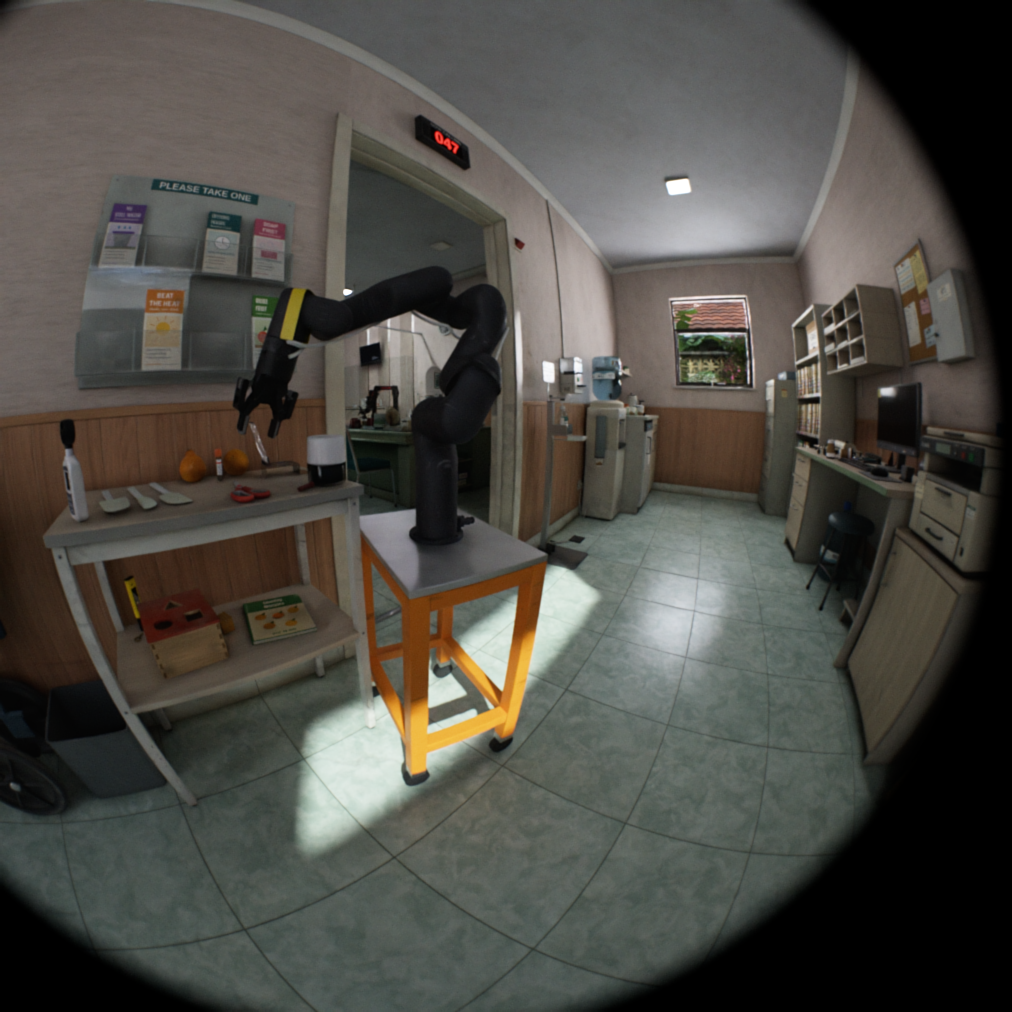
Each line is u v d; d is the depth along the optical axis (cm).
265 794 52.6
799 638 64.3
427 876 32.5
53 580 51.1
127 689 42.9
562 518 250.2
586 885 21.8
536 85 105.3
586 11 47.6
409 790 58.9
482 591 57.8
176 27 38.2
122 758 38.8
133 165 53.6
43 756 30.0
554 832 39.7
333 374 106.4
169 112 54.3
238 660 61.3
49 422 51.6
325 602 90.1
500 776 61.1
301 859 34.9
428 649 54.7
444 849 40.0
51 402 52.2
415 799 55.9
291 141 84.7
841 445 94.5
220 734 70.2
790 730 31.3
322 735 77.6
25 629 42.2
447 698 95.1
